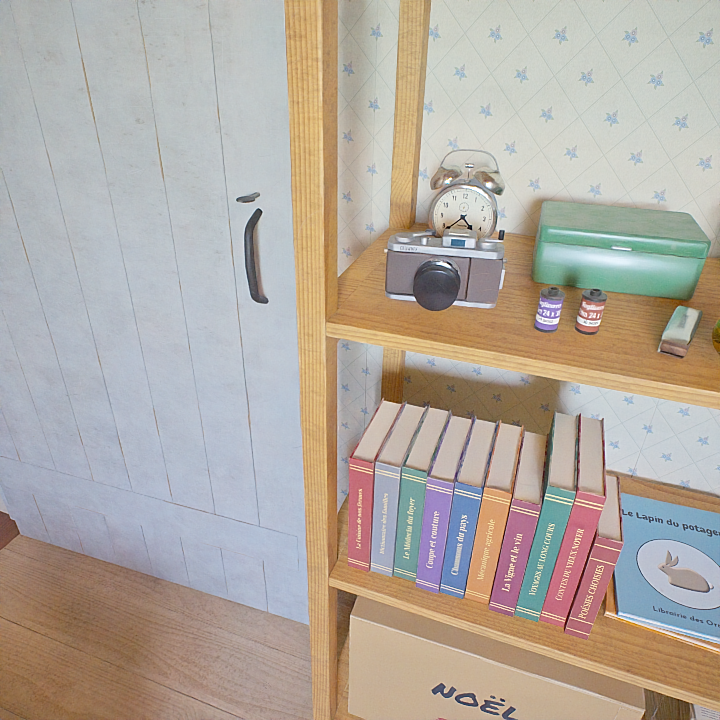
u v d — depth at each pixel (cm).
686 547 87.1
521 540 71.5
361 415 121.2
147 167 88.6
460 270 64.1
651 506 94.5
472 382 107.8
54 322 112.4
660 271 67.2
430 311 64.8
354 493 77.8
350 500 78.8
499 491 70.0
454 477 71.9
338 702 109.9
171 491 127.3
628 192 83.1
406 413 84.1
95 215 96.3
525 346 58.0
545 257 70.4
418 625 91.5
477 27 79.7
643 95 76.9
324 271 59.3
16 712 118.9
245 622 137.5
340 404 121.8
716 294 70.1
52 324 112.8
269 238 88.0
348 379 117.7
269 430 108.3
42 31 83.0
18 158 95.5
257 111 78.8
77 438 128.6
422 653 91.4
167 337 104.8
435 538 76.6
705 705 70.1
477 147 87.3
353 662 99.3
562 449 72.8
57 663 128.1
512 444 78.2
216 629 135.8
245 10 72.8
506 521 76.5
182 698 121.8
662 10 71.9
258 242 88.9
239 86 77.8
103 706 120.2
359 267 76.4
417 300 62.9
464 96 84.5
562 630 77.2
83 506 141.3
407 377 112.4
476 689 91.3
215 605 141.4
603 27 74.8
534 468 74.0
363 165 94.9
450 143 88.4
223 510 124.8
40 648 131.1
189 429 115.3
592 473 68.9
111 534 143.9
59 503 144.5
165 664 128.2
